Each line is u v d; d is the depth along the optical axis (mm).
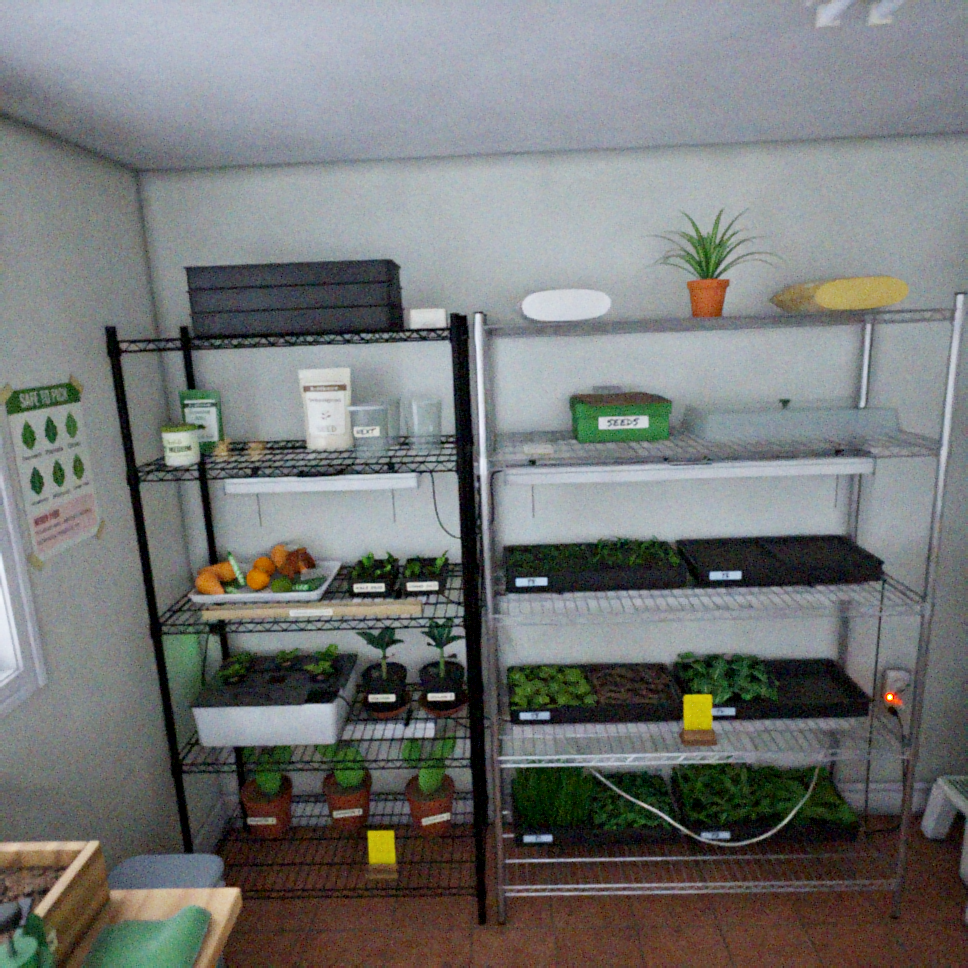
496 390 2305
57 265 1773
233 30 1194
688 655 2432
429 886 2354
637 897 2276
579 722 2213
